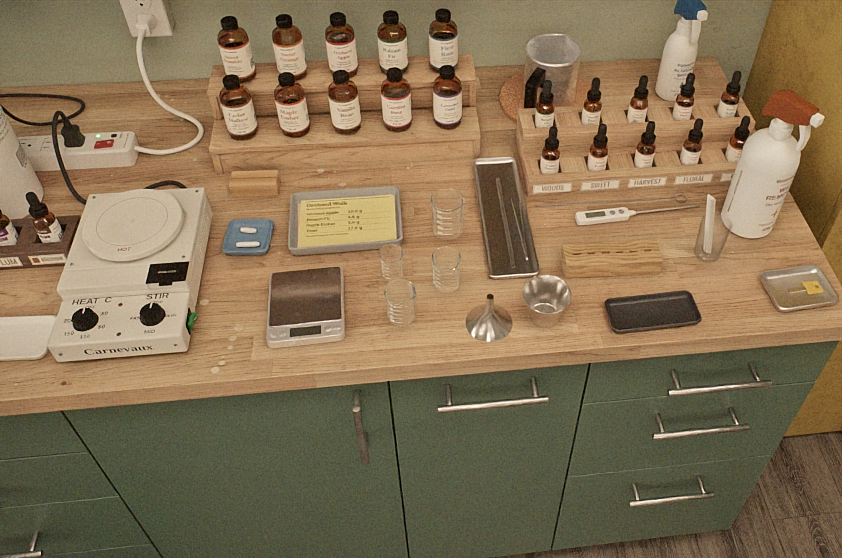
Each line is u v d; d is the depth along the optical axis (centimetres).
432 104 140.6
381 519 148.0
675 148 139.1
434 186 135.0
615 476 147.9
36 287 116.5
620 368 121.2
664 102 141.9
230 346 110.5
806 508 188.9
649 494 155.7
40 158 132.1
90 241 111.3
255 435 121.2
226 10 144.9
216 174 135.1
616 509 158.8
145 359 108.4
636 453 142.3
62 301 114.9
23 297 115.1
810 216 149.0
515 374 118.6
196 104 148.4
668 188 136.9
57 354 105.1
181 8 143.5
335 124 133.3
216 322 113.3
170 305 109.0
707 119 138.9
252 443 122.8
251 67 133.1
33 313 113.2
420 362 109.8
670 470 149.2
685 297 119.3
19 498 125.5
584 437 135.5
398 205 128.8
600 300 118.8
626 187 135.5
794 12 150.1
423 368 110.5
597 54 162.7
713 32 162.6
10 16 140.3
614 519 162.3
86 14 141.9
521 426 129.9
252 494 134.5
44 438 114.4
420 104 140.2
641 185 135.6
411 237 126.4
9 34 142.7
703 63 164.3
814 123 111.4
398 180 135.7
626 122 137.5
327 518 144.7
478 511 151.0
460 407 115.3
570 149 137.6
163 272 110.0
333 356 109.9
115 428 114.9
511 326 114.6
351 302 116.7
